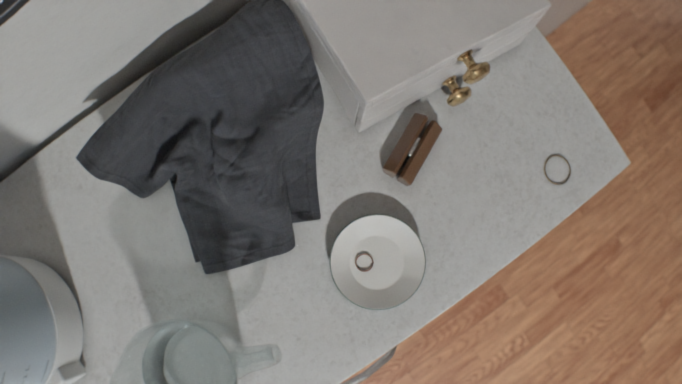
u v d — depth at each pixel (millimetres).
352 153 700
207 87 616
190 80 612
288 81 639
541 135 706
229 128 643
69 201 690
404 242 672
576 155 702
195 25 717
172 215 689
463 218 690
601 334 1566
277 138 634
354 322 672
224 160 642
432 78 634
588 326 1570
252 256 680
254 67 625
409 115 708
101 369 660
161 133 666
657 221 1616
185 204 671
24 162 730
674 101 1674
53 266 678
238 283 678
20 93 586
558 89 715
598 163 701
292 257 682
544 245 1605
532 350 1561
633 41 1703
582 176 698
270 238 668
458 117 708
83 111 725
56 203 690
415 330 671
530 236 687
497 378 1549
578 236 1609
